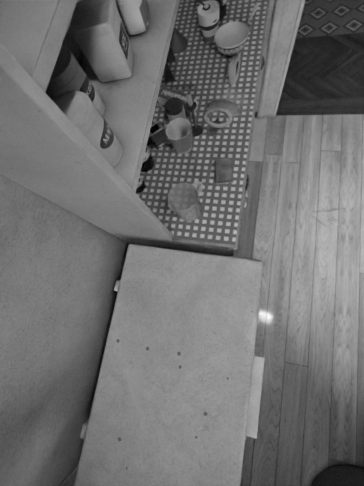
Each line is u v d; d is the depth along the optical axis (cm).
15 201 56.0
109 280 104.2
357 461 126.9
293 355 144.9
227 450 70.1
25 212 59.0
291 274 156.3
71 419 89.6
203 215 88.3
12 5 29.5
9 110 28.0
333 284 149.5
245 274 81.0
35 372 69.0
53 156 37.7
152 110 57.3
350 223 155.9
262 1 106.8
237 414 71.7
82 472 77.1
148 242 101.6
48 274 69.1
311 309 148.9
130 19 58.8
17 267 58.8
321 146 172.5
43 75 26.9
